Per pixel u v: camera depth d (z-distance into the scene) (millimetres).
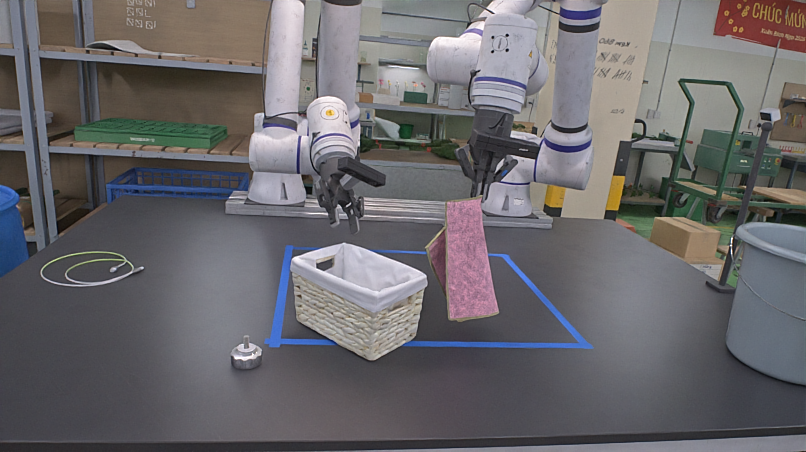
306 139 1327
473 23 1206
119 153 2302
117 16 2653
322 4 1480
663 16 6076
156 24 2693
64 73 2696
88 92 2707
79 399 785
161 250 1392
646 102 6380
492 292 1053
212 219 1686
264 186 1748
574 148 1708
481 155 988
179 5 2682
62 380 825
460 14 9440
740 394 965
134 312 1059
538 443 810
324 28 1512
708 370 1041
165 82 2787
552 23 2878
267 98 1331
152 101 2807
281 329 1050
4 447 689
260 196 1750
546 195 2874
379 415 820
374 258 1094
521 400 892
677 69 6307
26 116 2192
